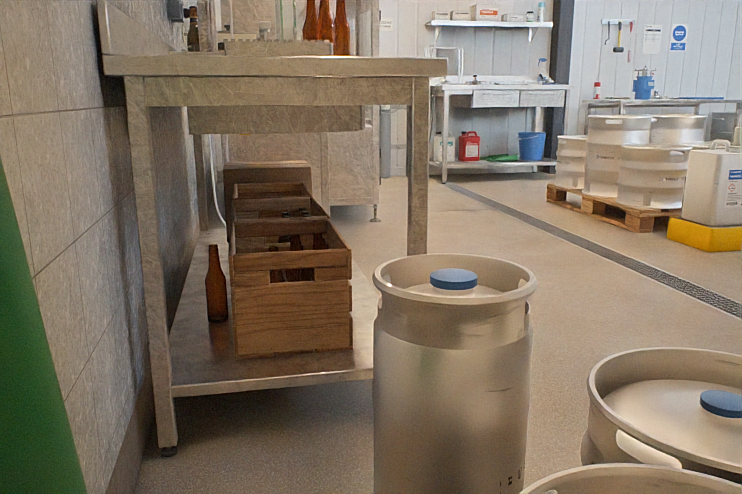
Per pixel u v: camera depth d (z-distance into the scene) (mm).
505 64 6379
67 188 958
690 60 6784
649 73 6724
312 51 1361
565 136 4793
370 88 1356
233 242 1650
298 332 1571
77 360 963
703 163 3354
